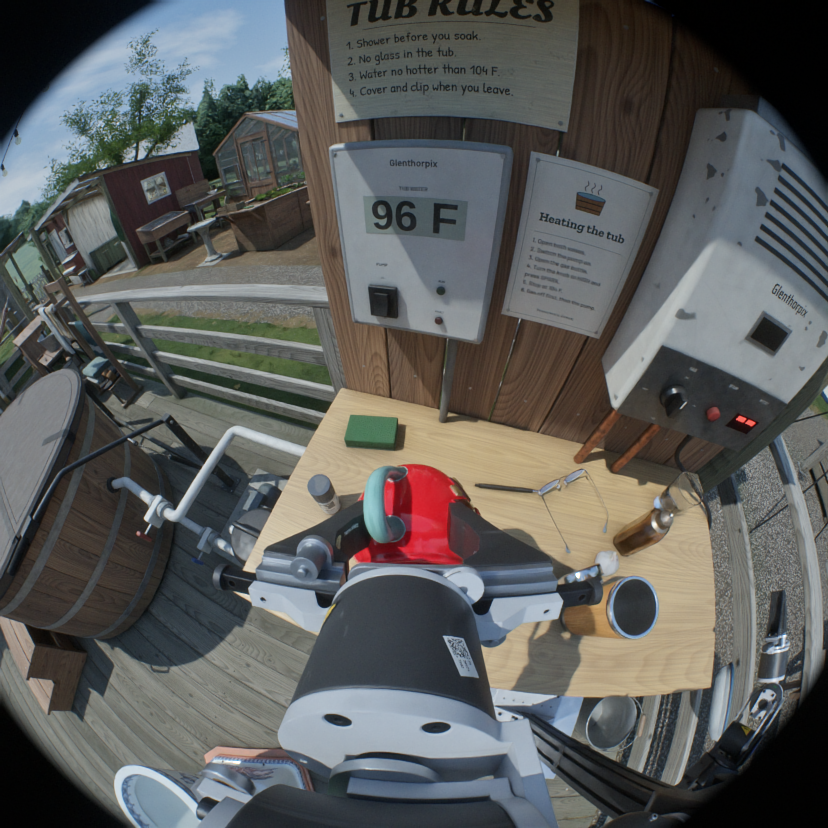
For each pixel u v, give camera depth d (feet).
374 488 0.577
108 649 2.774
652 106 0.467
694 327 0.768
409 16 0.463
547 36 0.413
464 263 1.116
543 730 1.274
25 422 2.365
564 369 1.632
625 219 0.880
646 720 1.827
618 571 1.454
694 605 1.198
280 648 3.328
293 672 3.125
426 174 0.866
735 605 1.554
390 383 2.297
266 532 1.710
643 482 1.813
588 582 0.351
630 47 0.309
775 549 3.160
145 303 10.569
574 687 1.076
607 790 0.481
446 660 0.186
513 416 2.099
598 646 1.198
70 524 2.169
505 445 2.073
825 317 0.354
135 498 3.496
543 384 1.778
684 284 0.701
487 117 0.770
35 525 1.567
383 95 0.781
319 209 1.306
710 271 0.597
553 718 1.634
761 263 0.455
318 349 3.607
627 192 0.790
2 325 4.594
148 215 13.699
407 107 0.810
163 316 9.378
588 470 1.912
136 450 4.137
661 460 1.873
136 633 3.100
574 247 1.079
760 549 3.302
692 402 0.986
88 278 15.942
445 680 0.165
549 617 0.323
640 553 1.500
